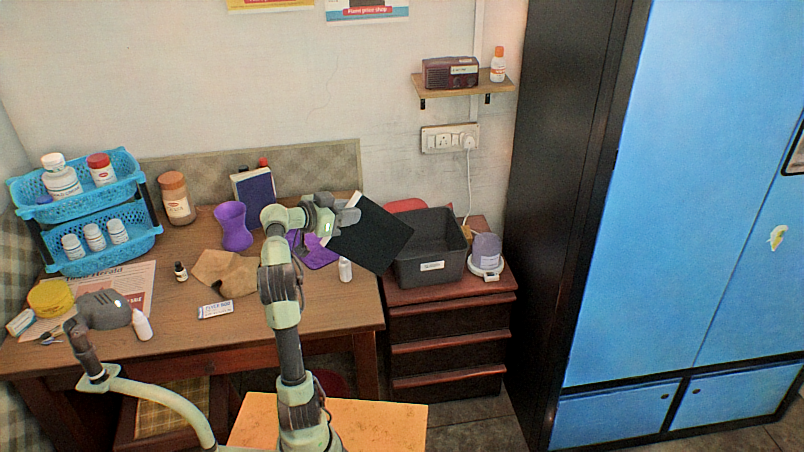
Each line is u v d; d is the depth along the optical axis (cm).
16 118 160.9
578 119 128.1
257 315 144.9
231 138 175.4
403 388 197.7
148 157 174.0
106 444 177.4
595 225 131.3
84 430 157.3
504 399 211.3
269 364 146.5
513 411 207.1
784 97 119.1
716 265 146.7
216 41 157.8
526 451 194.3
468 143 183.2
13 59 151.7
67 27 149.4
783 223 141.7
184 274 154.3
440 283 176.5
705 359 170.9
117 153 162.6
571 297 144.4
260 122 173.9
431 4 161.7
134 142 170.9
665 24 104.9
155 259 163.3
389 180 194.0
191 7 151.6
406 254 188.1
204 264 156.5
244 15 155.0
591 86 120.3
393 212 184.4
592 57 118.4
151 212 158.7
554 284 153.7
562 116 136.5
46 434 159.7
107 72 157.7
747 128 122.3
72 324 98.3
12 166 159.0
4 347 137.5
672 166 125.0
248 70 164.0
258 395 142.1
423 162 192.1
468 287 175.5
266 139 177.5
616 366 165.4
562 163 139.5
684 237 138.7
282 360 100.1
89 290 153.0
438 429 201.6
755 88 116.6
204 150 176.2
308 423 104.0
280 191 188.6
